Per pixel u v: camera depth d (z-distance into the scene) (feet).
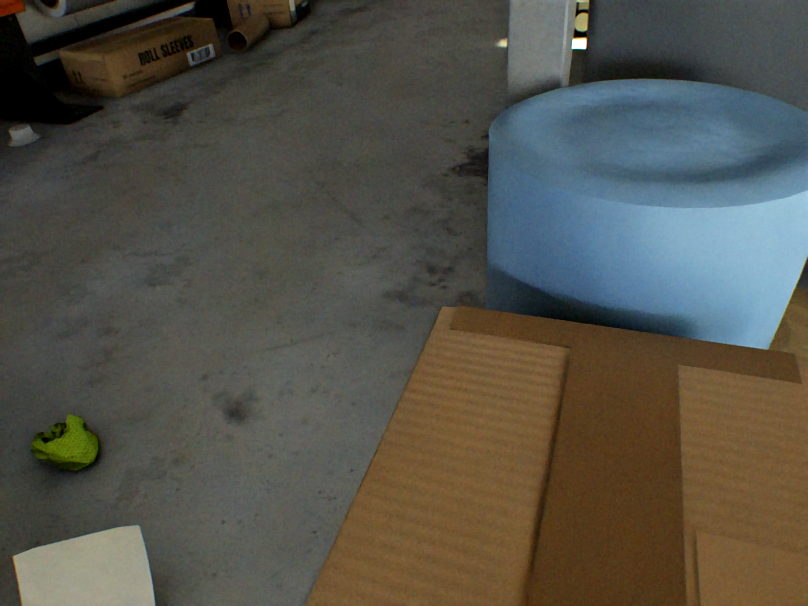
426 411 0.882
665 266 0.987
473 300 3.195
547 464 0.791
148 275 3.647
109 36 7.185
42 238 4.140
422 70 6.636
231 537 2.171
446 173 4.475
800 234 1.000
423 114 5.520
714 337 1.078
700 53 2.092
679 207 0.921
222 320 3.224
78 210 4.453
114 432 2.629
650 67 2.171
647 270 1.001
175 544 2.165
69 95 6.922
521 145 1.118
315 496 2.283
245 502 2.286
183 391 2.804
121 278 3.644
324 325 3.121
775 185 0.933
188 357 2.999
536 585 0.661
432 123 5.319
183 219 4.205
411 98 5.906
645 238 0.967
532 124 1.219
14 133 5.654
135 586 1.940
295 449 2.474
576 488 0.756
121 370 2.958
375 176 4.528
